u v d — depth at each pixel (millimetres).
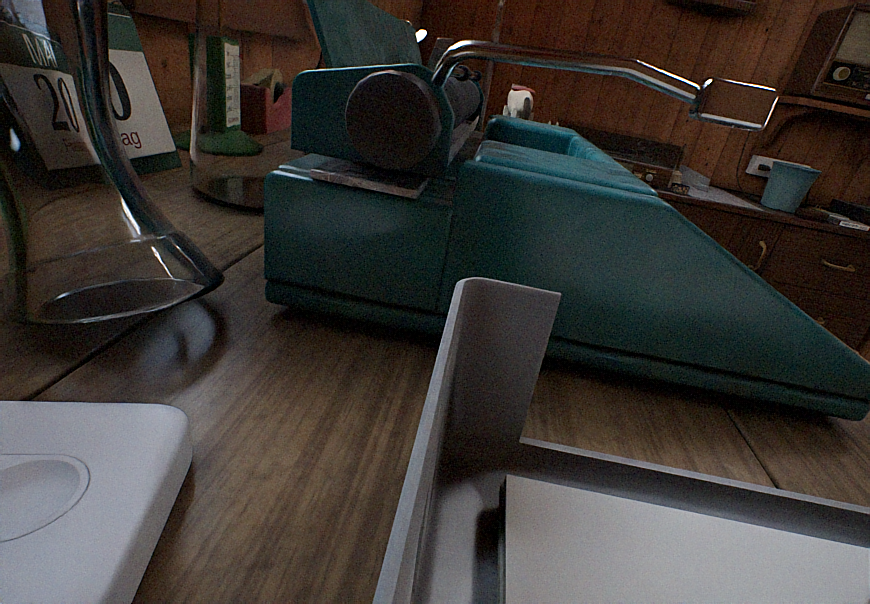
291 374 182
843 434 213
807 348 198
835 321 1789
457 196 185
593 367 212
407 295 204
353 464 148
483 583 116
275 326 210
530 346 139
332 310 211
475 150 338
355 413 169
